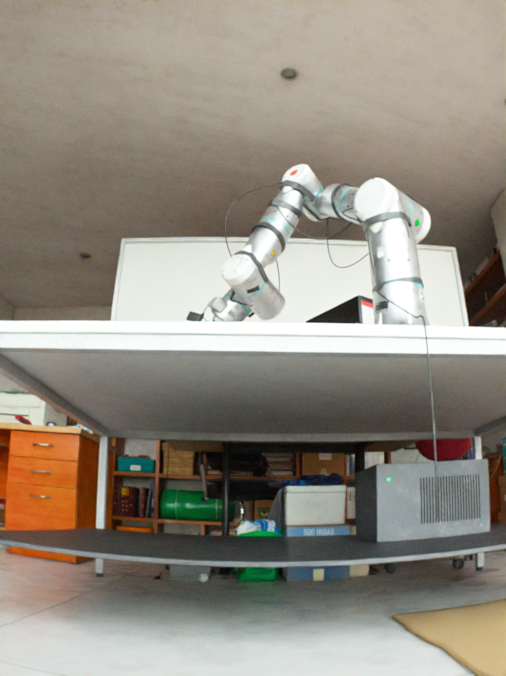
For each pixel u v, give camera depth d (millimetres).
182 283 2507
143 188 3211
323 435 2221
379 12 1840
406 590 1717
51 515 2417
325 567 2178
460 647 836
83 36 1962
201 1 1823
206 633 1130
